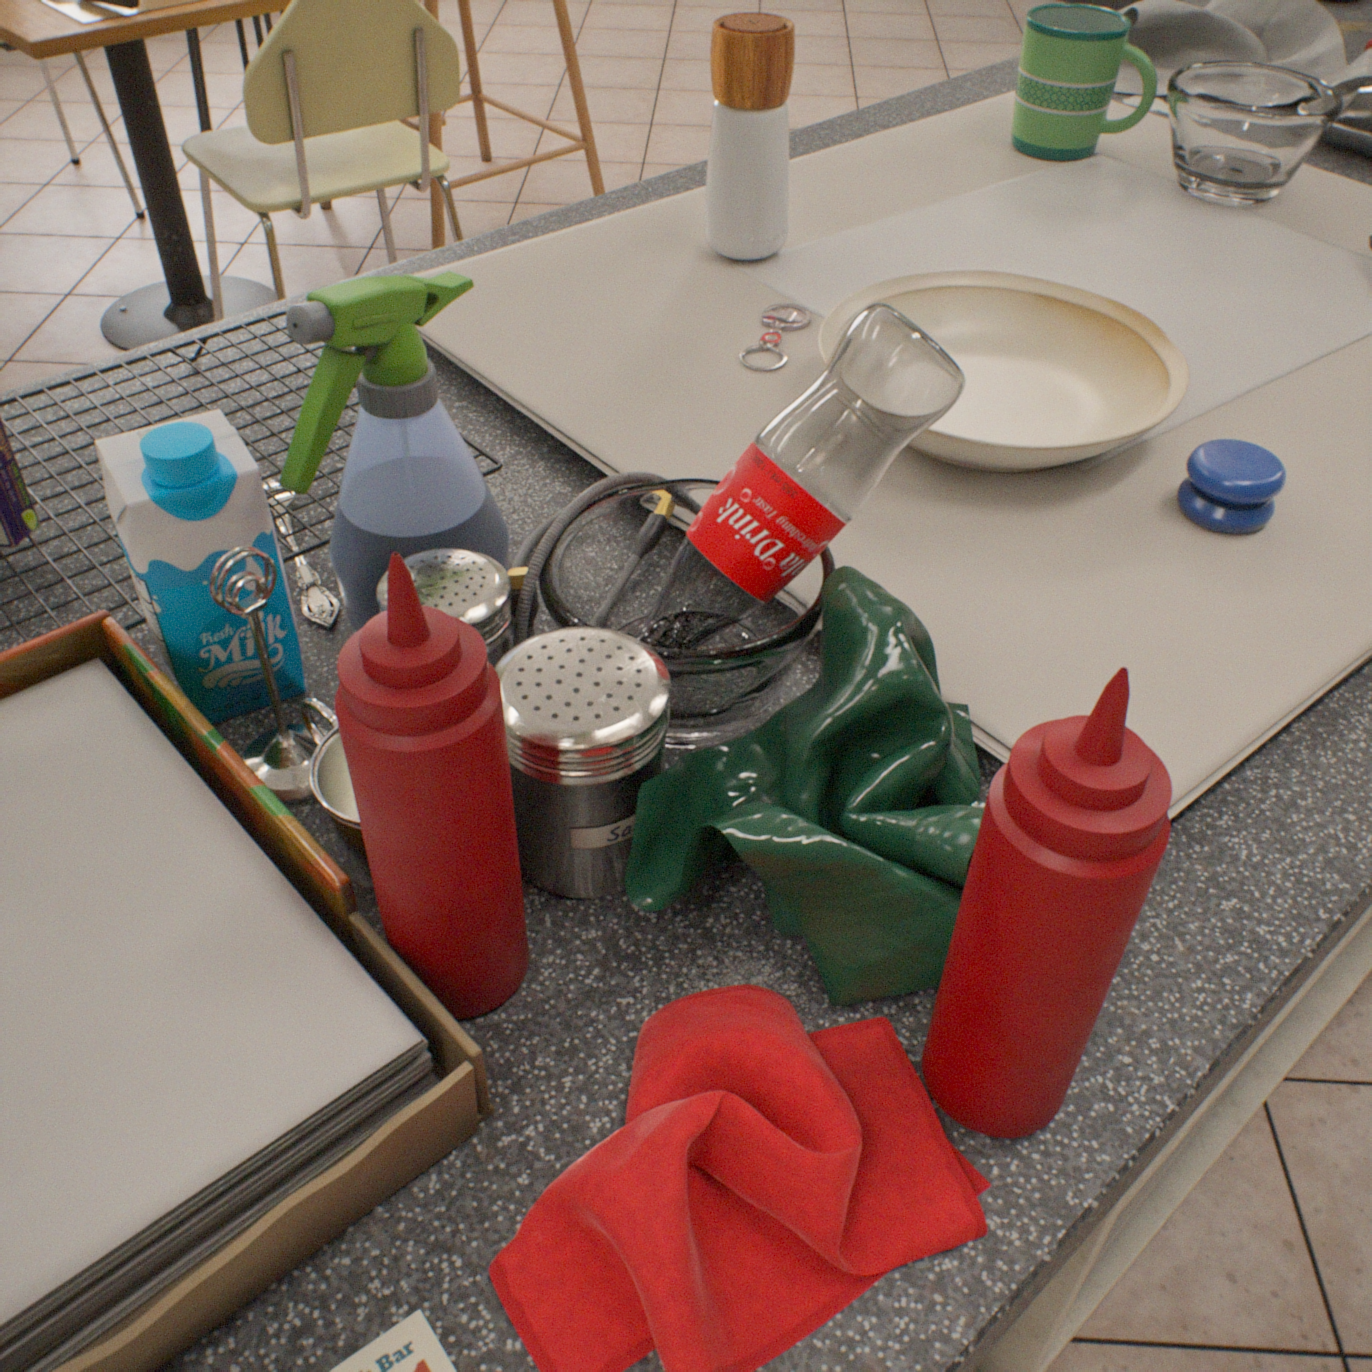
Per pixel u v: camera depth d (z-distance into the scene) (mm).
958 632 677
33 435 832
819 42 4381
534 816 535
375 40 2052
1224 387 874
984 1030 445
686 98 3938
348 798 575
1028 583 709
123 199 3290
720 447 806
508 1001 525
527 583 596
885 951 506
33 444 798
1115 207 1099
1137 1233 1119
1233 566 725
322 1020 462
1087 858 381
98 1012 463
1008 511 760
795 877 497
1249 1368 1261
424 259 1037
